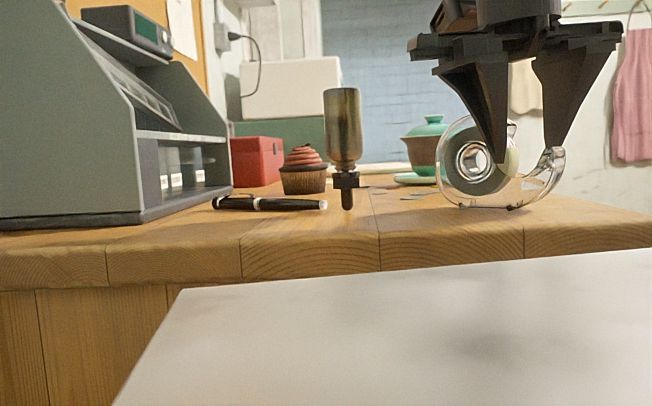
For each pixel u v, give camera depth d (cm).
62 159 43.6
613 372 13.1
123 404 12.9
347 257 33.6
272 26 316.7
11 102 43.3
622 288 20.2
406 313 18.7
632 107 320.9
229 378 14.1
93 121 43.1
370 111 631.1
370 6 615.5
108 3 93.3
